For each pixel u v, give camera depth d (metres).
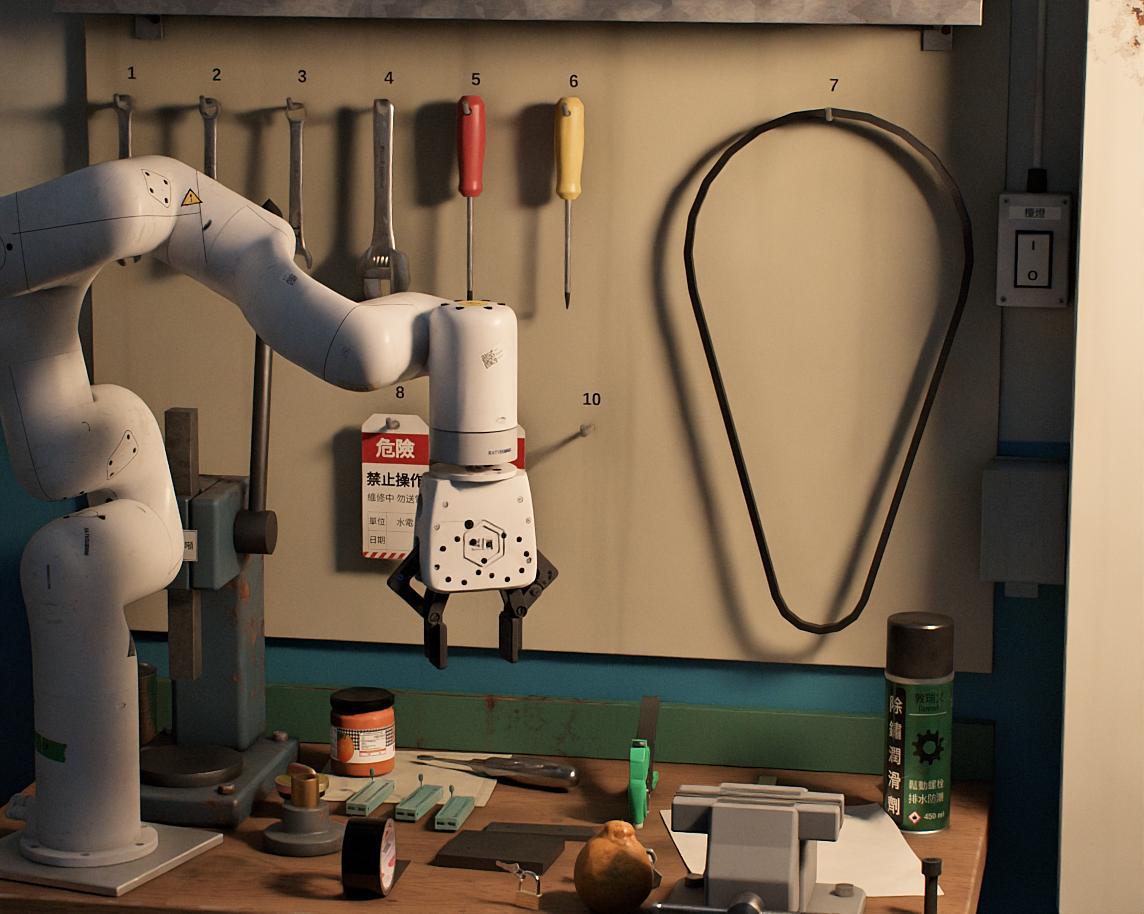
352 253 3.265
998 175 3.131
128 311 3.320
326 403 3.297
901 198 3.152
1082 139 2.907
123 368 3.332
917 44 3.123
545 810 3.124
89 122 3.292
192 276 2.799
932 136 3.136
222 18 3.247
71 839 2.925
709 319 3.208
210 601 3.181
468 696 3.318
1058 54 3.114
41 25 3.298
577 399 3.248
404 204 3.246
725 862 2.697
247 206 2.784
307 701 3.351
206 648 3.191
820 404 3.202
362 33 3.223
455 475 2.703
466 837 2.997
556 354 3.243
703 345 3.176
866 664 3.240
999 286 3.122
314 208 3.264
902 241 3.159
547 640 3.298
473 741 3.325
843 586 3.230
